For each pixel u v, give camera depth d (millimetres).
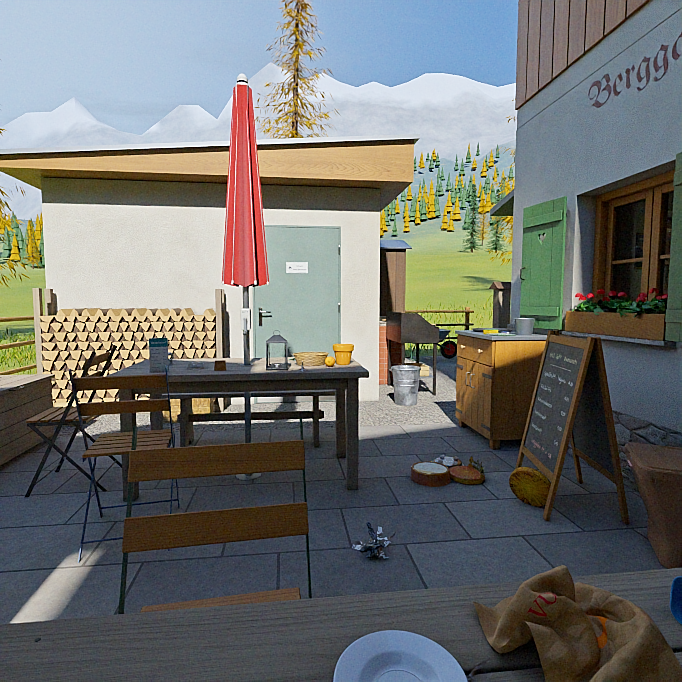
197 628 556
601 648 510
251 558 1992
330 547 2082
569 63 3275
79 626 559
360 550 2001
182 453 1019
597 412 2395
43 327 4354
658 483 1880
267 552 2040
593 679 445
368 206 5003
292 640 536
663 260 2812
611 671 443
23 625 561
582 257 3288
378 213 5023
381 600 608
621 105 2806
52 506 2497
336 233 4982
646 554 2026
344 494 2655
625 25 2767
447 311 9840
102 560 1976
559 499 2590
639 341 2594
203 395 3401
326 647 525
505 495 2643
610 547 2083
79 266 4672
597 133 3022
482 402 3563
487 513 2418
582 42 3131
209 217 4797
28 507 2485
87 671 491
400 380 4904
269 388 2628
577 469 2810
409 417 4433
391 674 480
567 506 2501
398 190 5116
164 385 2086
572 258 3295
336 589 1778
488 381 3456
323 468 3070
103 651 519
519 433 3467
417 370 4900
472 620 570
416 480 2822
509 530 2238
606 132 2938
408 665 489
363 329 5107
